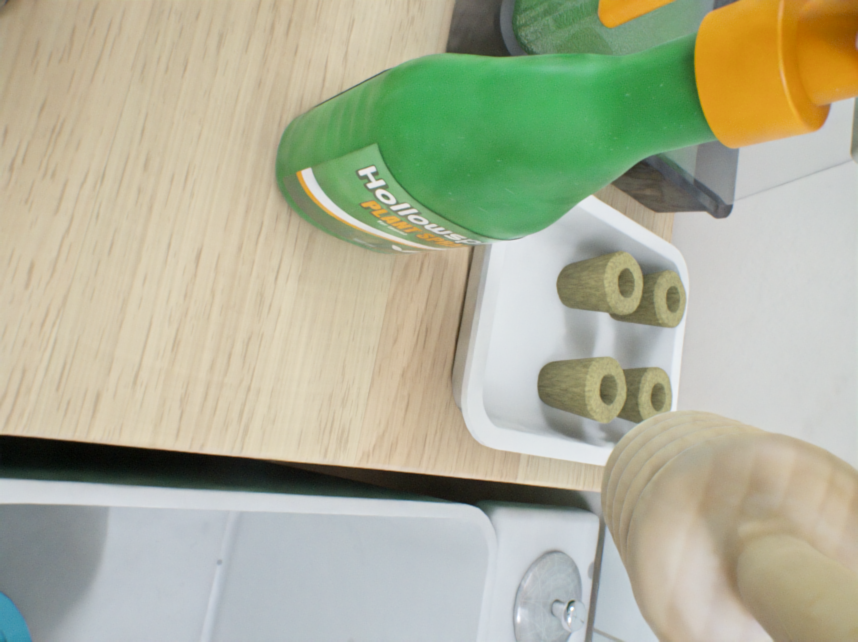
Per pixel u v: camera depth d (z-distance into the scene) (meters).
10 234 0.190
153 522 0.544
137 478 0.277
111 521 0.522
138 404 0.213
